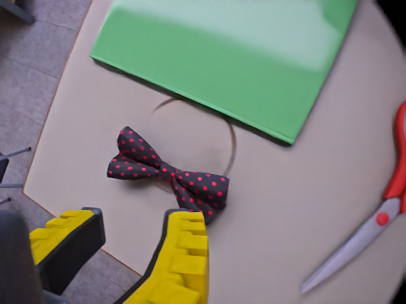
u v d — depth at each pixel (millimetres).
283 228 209
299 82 192
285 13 193
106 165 268
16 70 1517
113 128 263
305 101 191
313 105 198
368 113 182
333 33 180
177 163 240
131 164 234
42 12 1436
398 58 169
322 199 197
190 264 74
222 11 211
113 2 249
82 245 111
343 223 191
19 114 1512
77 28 1344
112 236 268
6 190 1573
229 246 225
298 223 204
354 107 186
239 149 220
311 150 199
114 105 262
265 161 213
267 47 199
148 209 252
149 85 248
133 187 257
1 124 1574
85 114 275
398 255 173
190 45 222
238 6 206
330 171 194
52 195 295
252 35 203
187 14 222
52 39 1408
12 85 1532
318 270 195
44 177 299
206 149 230
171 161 242
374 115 180
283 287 209
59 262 92
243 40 206
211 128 228
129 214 260
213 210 213
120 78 259
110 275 1311
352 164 188
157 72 234
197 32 219
